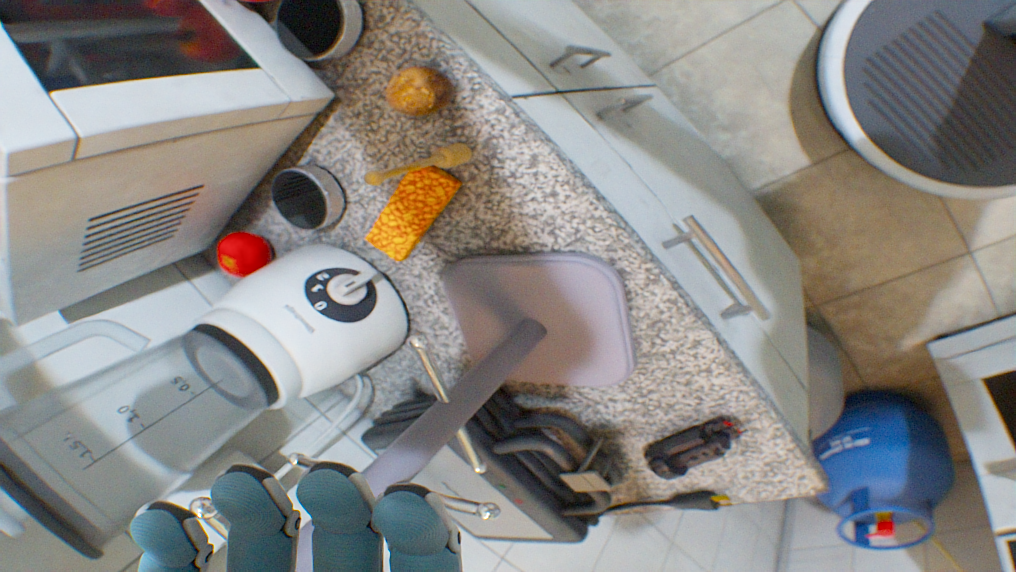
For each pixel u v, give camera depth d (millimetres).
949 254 971
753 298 469
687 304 391
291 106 358
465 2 487
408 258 476
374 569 100
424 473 519
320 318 424
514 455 488
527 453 493
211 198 441
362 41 364
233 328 385
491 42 468
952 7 553
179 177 354
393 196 423
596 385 443
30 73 209
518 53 501
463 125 375
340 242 503
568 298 402
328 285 435
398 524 86
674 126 826
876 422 1058
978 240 924
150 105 260
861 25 630
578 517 502
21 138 196
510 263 408
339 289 421
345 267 468
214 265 634
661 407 455
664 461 436
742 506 1300
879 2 598
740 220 789
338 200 452
